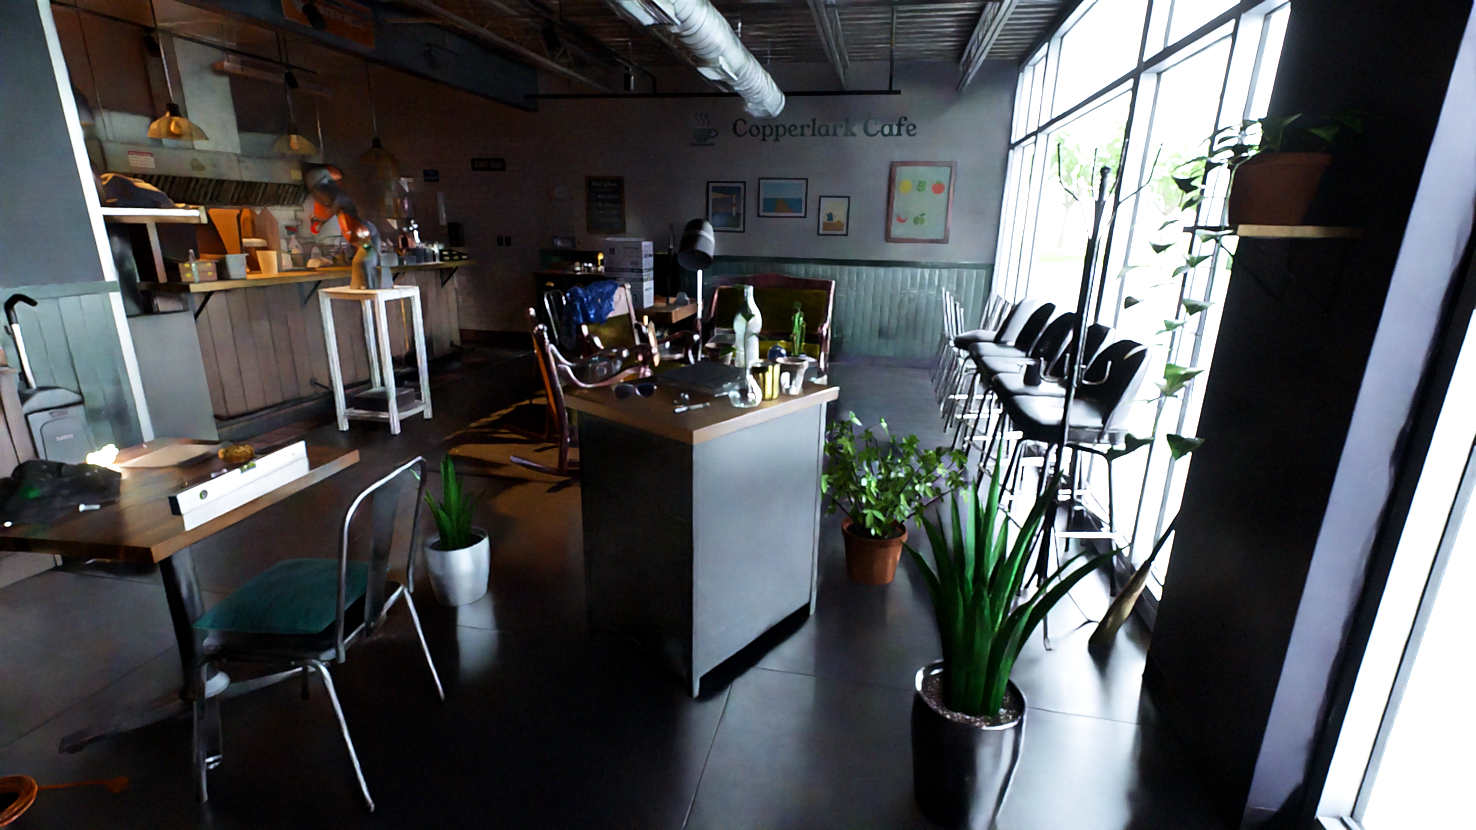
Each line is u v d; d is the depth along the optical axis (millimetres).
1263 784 1716
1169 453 2733
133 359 3561
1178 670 2136
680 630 2192
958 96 6580
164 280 3972
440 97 7578
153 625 2558
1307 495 1582
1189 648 2077
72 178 3250
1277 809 1726
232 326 4456
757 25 5422
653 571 2223
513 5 5124
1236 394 1917
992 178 6711
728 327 6385
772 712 2164
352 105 7804
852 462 2919
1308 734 1660
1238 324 1936
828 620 2668
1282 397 1704
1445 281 1363
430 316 6390
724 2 4869
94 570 2935
